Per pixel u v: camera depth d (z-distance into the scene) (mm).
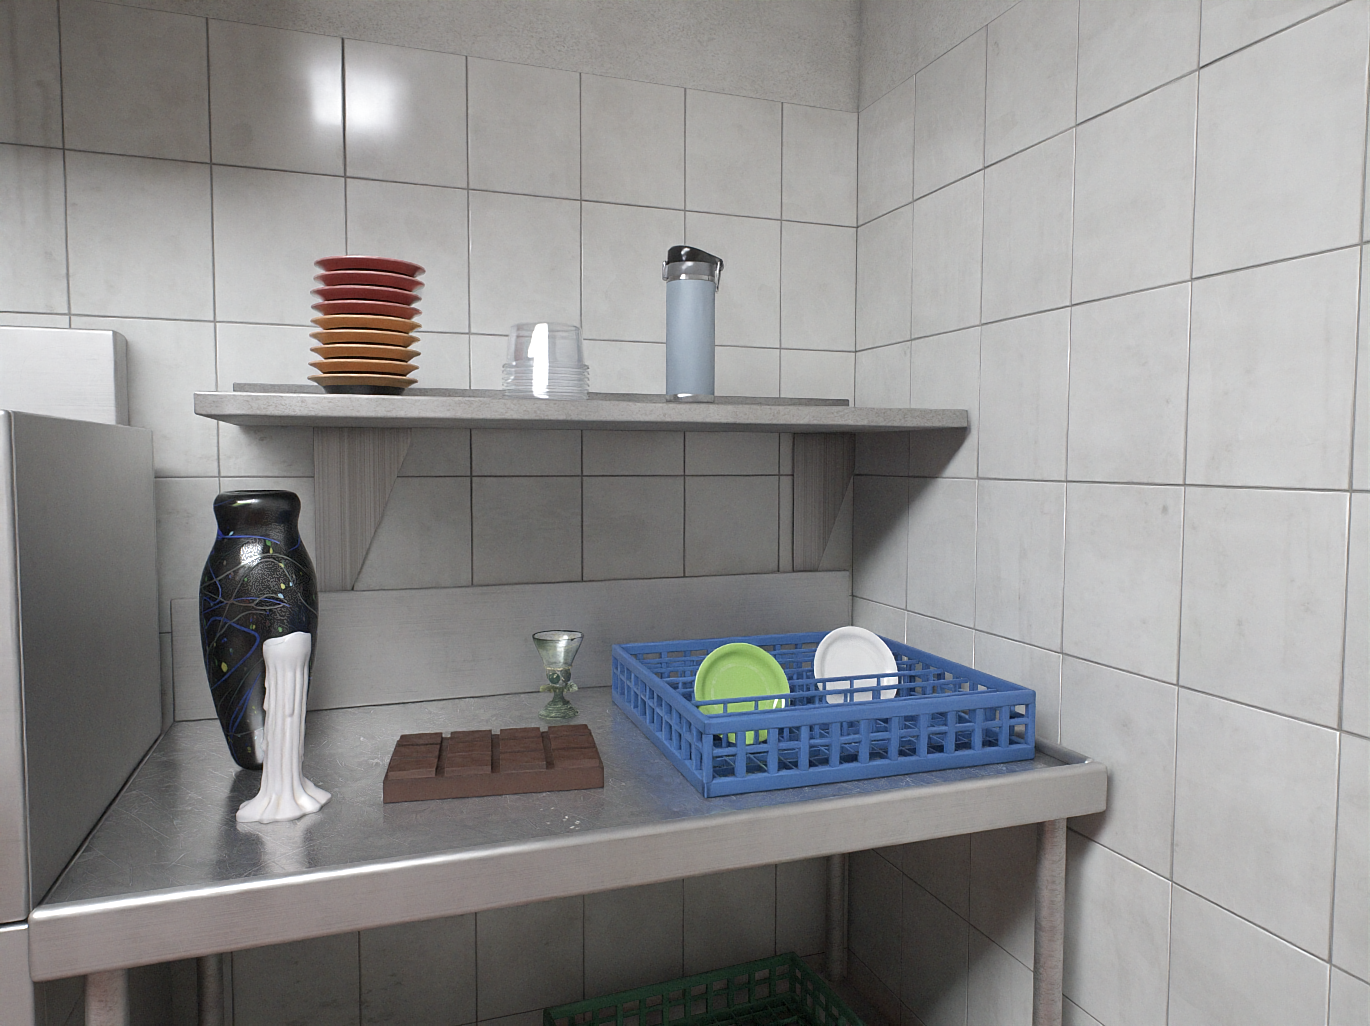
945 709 1257
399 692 1599
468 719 1504
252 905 887
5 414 819
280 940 898
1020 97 1413
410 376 1602
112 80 1430
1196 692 1134
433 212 1600
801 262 1841
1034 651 1404
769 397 1816
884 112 1774
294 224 1527
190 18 1461
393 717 1514
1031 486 1404
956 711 1348
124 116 1438
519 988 1726
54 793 925
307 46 1519
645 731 1414
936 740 1359
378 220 1570
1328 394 973
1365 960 947
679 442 1774
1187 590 1142
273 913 893
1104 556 1269
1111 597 1258
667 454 1768
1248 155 1055
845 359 1886
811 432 1816
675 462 1774
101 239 1436
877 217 1806
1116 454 1245
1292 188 1006
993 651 1495
